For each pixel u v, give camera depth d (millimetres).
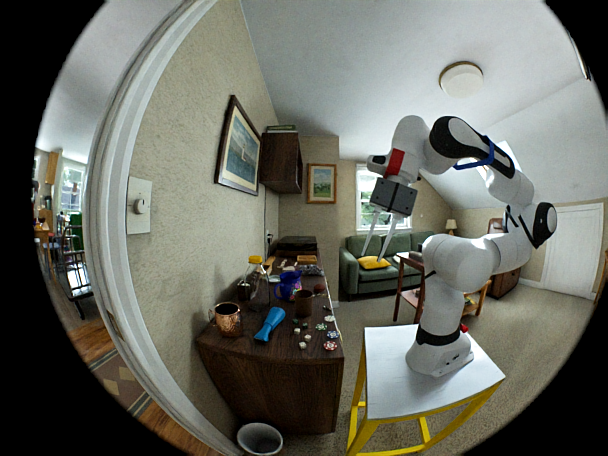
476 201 2283
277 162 1102
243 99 727
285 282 625
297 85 1085
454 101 1046
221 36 377
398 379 239
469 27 366
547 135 606
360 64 863
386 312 1587
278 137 1119
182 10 150
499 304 1030
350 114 1497
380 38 637
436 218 3025
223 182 590
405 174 353
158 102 229
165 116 266
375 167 392
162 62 184
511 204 292
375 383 241
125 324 98
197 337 312
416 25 494
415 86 994
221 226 604
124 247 155
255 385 281
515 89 592
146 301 183
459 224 2836
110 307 84
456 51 567
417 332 316
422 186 3058
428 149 336
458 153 262
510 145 1131
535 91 460
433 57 680
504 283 1121
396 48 688
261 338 357
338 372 313
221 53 423
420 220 2987
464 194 2444
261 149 1082
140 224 212
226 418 181
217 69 436
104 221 117
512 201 280
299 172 1874
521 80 476
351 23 561
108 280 100
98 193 108
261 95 999
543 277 782
